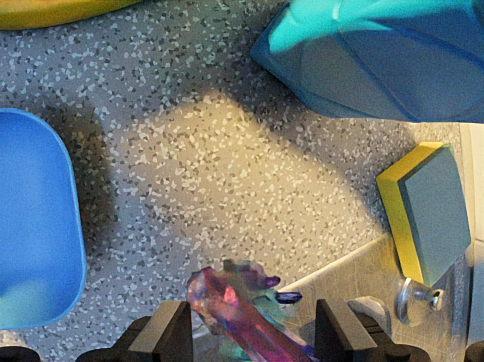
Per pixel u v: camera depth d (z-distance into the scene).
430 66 0.119
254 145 0.231
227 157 0.225
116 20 0.187
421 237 0.256
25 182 0.176
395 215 0.270
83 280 0.156
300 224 0.252
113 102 0.194
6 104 0.170
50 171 0.177
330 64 0.163
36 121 0.140
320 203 0.256
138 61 0.196
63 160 0.167
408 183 0.245
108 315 0.209
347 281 0.275
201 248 0.226
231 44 0.215
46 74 0.177
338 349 0.072
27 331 0.189
